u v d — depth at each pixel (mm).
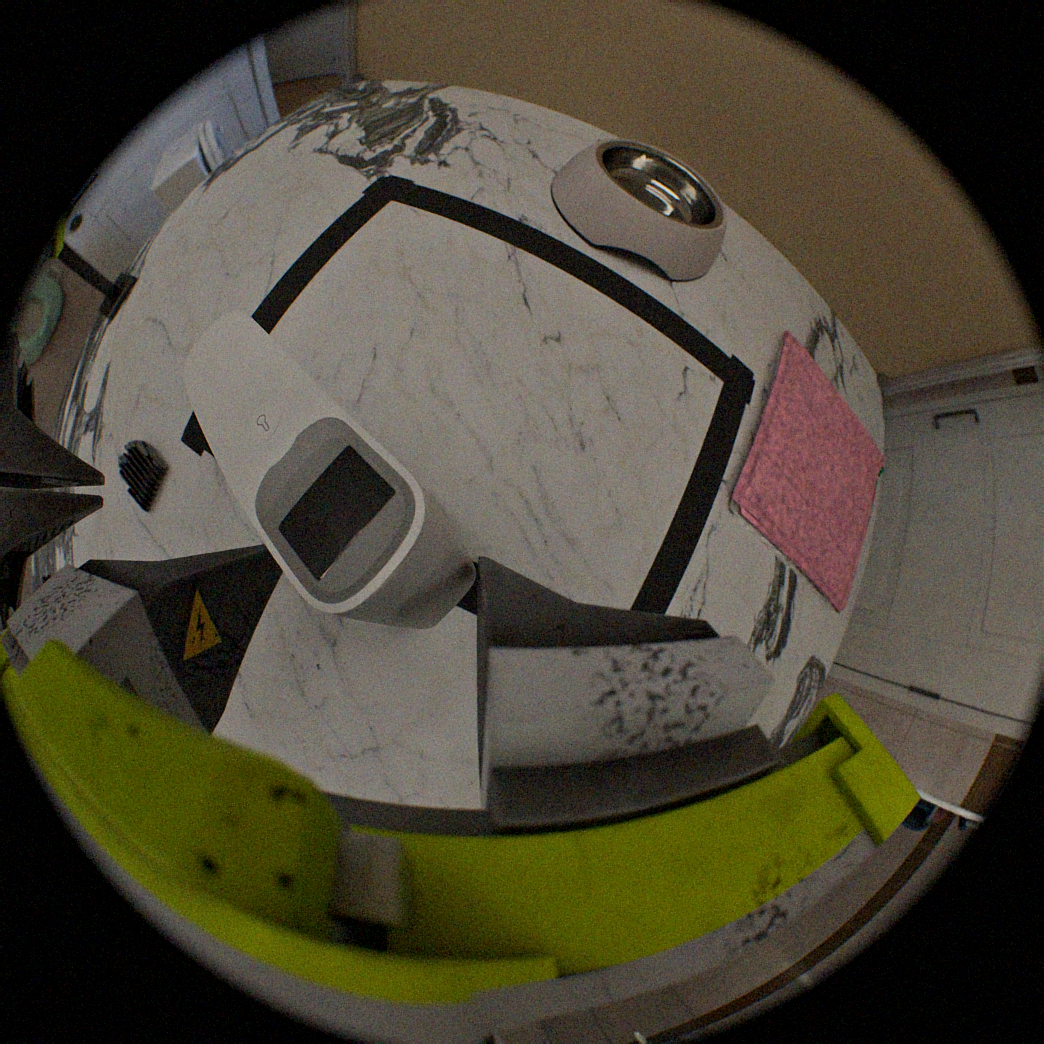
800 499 294
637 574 282
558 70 185
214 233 194
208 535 215
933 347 231
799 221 261
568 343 270
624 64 146
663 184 266
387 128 227
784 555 308
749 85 96
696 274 285
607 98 218
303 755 228
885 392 384
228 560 65
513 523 262
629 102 213
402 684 247
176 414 204
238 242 205
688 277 286
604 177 211
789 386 293
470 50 157
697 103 170
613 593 278
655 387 285
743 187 269
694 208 266
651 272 286
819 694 572
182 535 208
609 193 220
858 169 109
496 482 260
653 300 286
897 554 511
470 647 257
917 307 209
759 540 310
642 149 225
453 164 246
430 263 247
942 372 237
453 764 254
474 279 254
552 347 267
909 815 180
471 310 254
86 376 158
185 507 209
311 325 229
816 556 301
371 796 239
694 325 295
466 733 256
